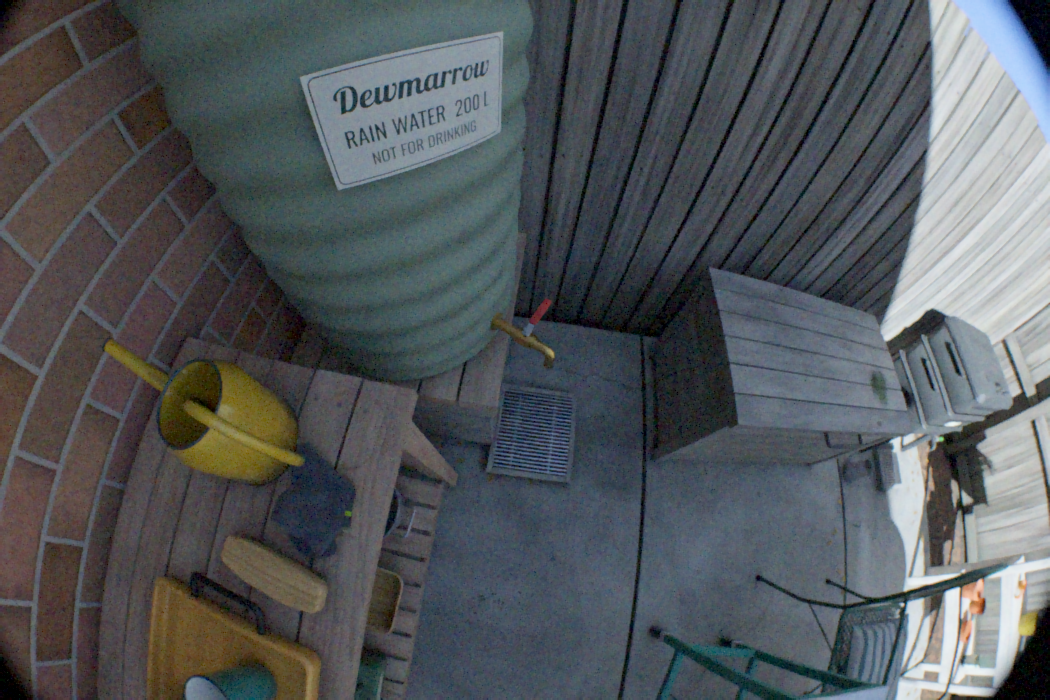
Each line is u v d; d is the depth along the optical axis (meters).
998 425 0.688
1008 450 0.592
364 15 0.176
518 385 1.279
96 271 0.273
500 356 0.768
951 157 0.382
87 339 0.269
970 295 0.687
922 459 1.092
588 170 0.878
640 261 1.128
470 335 0.675
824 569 0.893
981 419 0.625
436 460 0.746
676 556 0.997
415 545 0.815
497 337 0.793
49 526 0.161
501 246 0.571
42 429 0.183
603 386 1.340
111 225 0.284
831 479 1.103
